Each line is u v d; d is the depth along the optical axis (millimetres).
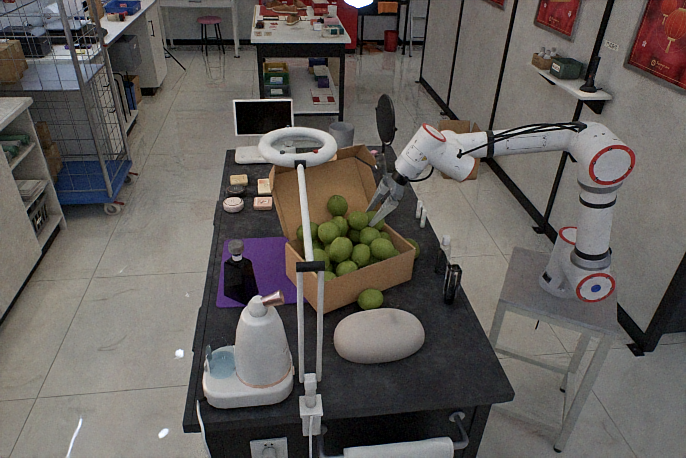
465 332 1309
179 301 2613
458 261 2987
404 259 1417
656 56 2242
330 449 1231
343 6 6570
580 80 2760
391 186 1421
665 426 2073
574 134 1405
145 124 4599
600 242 1452
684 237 2144
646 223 2364
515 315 2608
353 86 5747
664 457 1955
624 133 2486
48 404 2064
